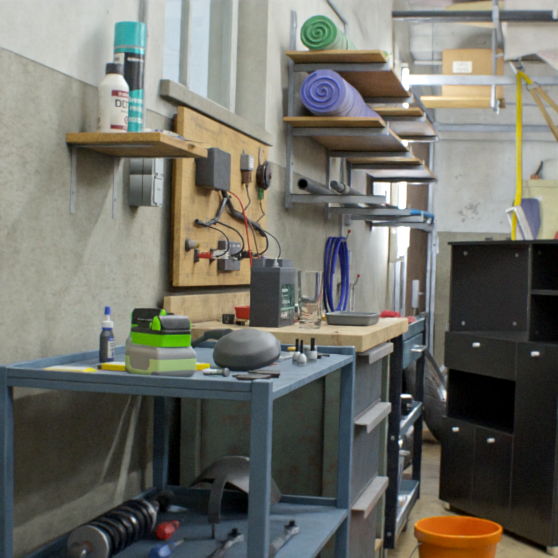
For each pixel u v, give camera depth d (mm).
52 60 1930
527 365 3989
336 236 4829
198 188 2680
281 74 3691
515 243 4089
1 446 1679
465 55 6886
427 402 6100
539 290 3954
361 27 5350
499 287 4684
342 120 3610
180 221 2556
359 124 3696
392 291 6839
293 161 3917
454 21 6060
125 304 2335
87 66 2085
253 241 3226
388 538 3412
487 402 4679
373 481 2886
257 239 3272
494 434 4200
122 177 2293
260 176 3223
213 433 2575
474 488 4334
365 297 5735
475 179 9107
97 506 2206
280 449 2537
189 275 2632
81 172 2082
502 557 3796
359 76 4034
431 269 9203
